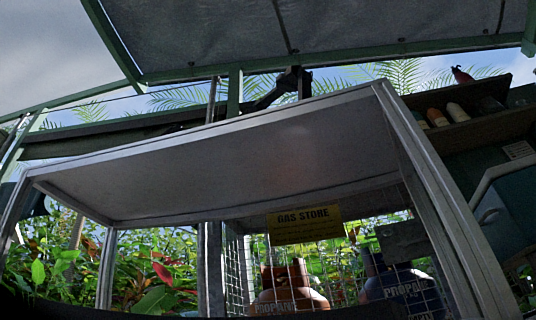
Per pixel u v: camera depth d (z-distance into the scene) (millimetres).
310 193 1006
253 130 736
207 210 1047
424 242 878
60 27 2576
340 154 890
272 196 1010
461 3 2500
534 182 803
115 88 3011
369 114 795
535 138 1492
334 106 712
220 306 750
